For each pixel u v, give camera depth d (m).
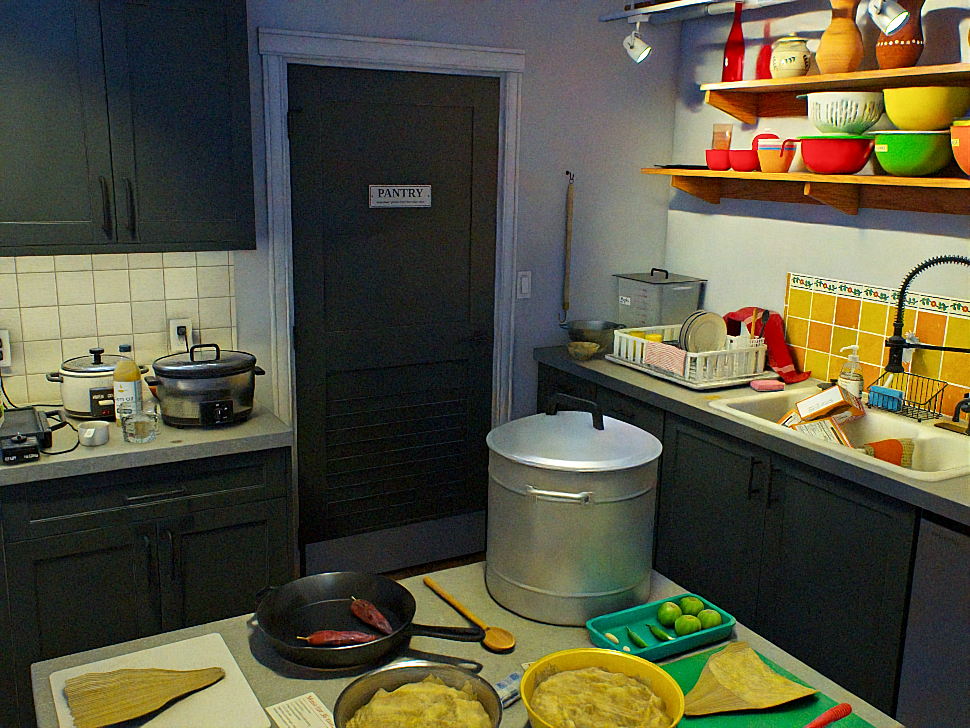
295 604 1.638
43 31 2.602
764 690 1.436
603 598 1.618
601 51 3.863
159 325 3.219
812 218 3.504
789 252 3.615
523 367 4.005
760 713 1.387
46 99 2.639
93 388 2.850
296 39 3.237
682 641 1.534
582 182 3.953
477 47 3.570
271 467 2.855
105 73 2.691
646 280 3.939
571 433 1.632
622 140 4.008
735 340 3.657
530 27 3.682
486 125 3.677
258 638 1.570
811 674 1.501
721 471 3.094
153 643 1.550
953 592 2.385
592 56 3.847
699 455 3.182
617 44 3.894
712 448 3.122
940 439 2.842
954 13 2.957
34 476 2.512
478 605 1.696
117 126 2.733
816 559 2.774
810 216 3.511
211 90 2.845
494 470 1.664
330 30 3.303
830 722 1.314
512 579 1.651
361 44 3.352
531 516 1.600
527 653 1.539
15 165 2.636
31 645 2.623
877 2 2.586
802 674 1.500
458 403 3.893
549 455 1.583
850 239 3.364
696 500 3.218
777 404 3.274
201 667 1.475
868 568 2.614
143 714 1.320
